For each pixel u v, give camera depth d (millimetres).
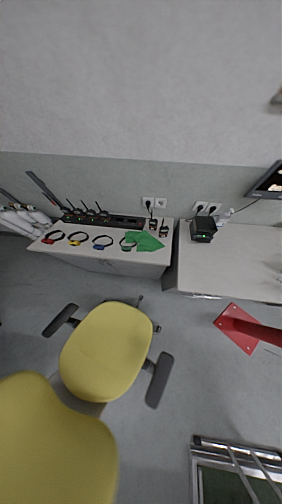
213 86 349
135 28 287
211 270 604
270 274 597
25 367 905
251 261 648
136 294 1286
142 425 750
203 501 591
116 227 794
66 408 418
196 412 788
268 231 820
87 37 304
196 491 595
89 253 656
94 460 302
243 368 931
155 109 406
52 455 309
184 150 505
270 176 490
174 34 287
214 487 614
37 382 421
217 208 763
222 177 591
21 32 308
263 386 871
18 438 317
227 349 1003
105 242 713
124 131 471
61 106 427
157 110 407
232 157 508
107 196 803
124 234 764
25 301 1212
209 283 557
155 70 336
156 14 270
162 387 444
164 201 762
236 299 1277
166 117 420
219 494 603
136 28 286
